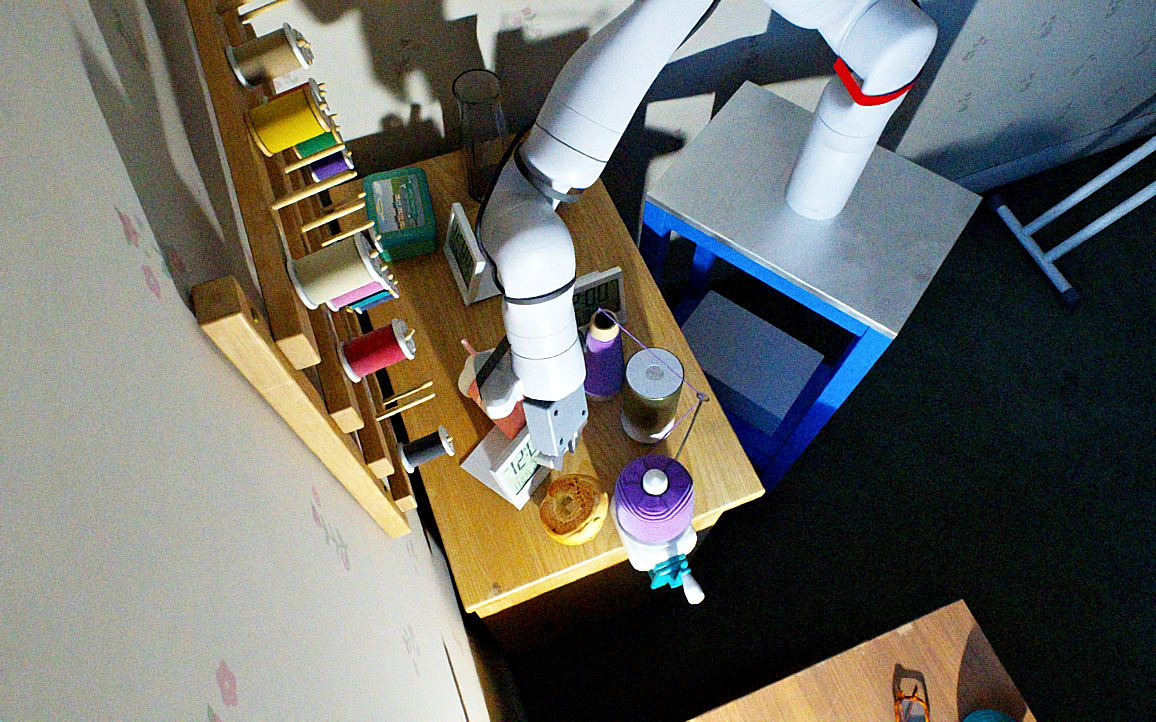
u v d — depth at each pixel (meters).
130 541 0.195
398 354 0.467
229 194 0.495
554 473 0.990
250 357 0.345
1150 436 1.874
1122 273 2.086
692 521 0.968
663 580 0.952
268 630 0.273
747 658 1.643
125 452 0.211
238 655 0.238
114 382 0.220
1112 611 1.690
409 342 0.481
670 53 0.603
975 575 1.723
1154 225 2.158
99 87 0.305
